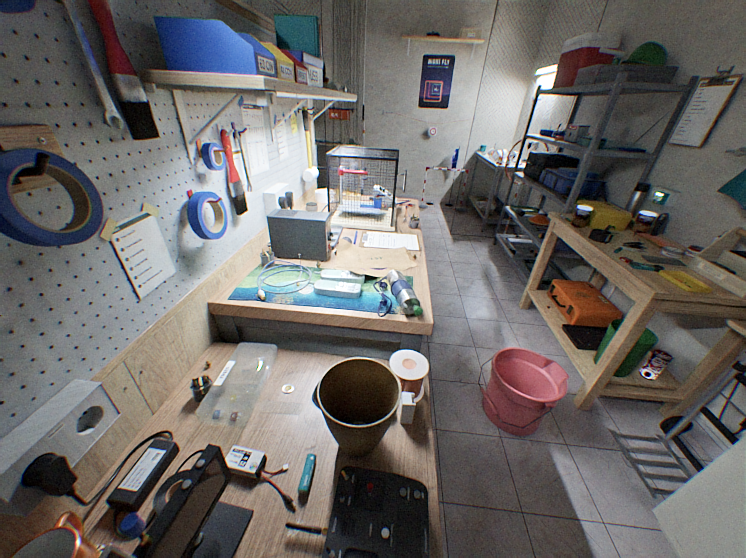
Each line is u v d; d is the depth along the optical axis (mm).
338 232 1191
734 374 1177
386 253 1076
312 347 872
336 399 594
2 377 373
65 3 392
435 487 536
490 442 1382
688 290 1151
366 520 447
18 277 380
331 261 1009
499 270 2868
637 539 1092
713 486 911
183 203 663
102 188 478
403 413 619
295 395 686
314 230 940
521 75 3827
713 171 1487
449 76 3901
